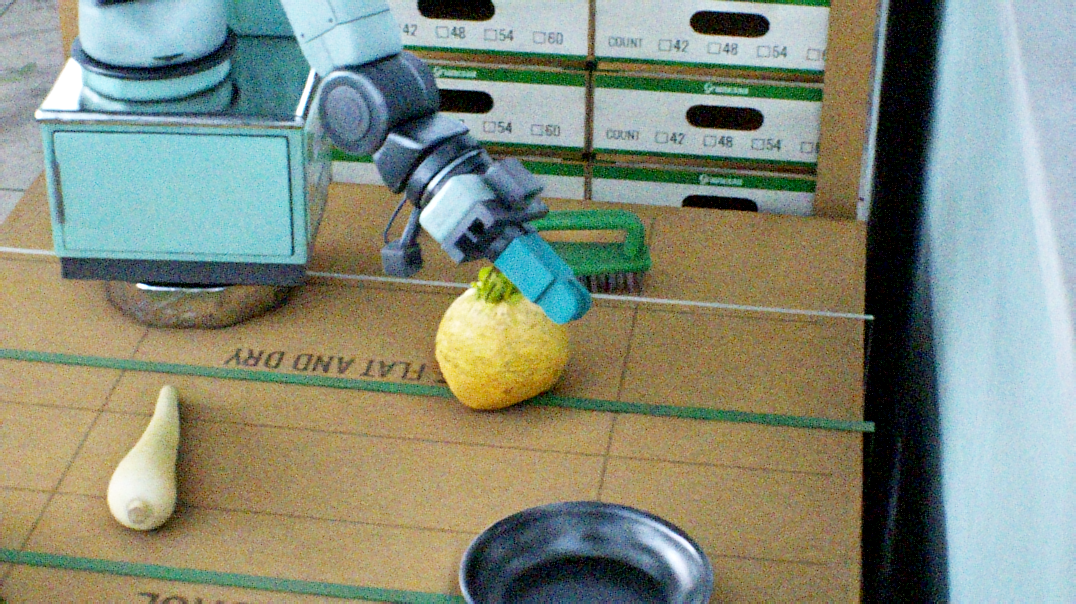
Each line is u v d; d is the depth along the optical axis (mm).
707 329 2157
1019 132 1456
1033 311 1407
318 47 1662
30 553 1810
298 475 1924
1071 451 1114
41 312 2172
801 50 2366
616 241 2319
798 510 1884
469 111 2548
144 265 2114
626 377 2076
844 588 1786
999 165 1681
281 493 1899
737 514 1878
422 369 2085
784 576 1800
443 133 1650
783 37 2362
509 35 2402
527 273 1624
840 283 2243
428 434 1985
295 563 1809
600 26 2383
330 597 1769
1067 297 1203
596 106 2433
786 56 2372
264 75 2102
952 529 1841
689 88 2407
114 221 2081
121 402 2026
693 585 1750
